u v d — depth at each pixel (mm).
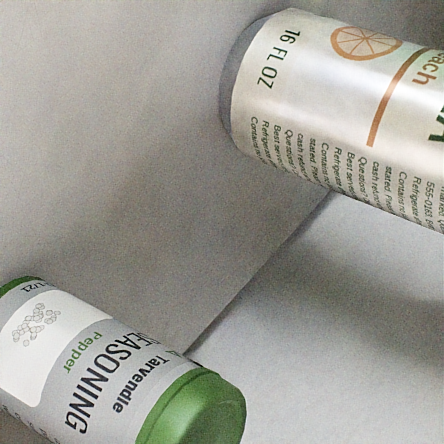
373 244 535
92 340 318
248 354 490
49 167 346
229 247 475
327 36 392
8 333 327
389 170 370
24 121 328
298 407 464
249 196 473
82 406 308
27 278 347
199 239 449
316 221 553
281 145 399
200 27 390
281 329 499
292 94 387
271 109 393
